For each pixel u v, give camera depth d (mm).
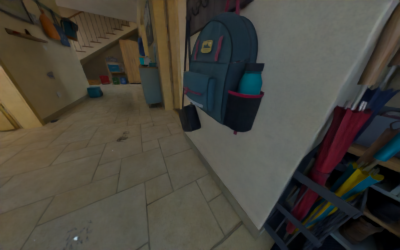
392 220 390
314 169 328
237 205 607
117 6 3358
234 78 321
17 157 941
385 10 172
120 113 1917
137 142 1192
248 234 549
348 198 318
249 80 287
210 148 786
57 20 2206
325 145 295
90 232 535
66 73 2139
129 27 4482
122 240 514
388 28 201
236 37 302
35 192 691
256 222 512
